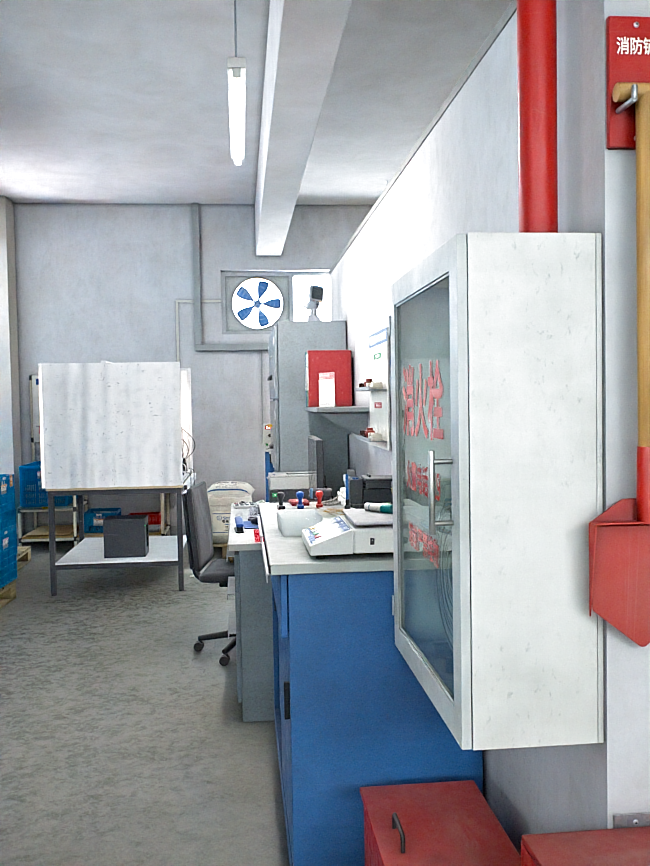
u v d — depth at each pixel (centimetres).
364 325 426.7
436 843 178.7
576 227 157.8
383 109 564.1
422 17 428.8
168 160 674.3
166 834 261.8
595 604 144.4
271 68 405.4
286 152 487.7
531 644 148.1
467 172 231.2
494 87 205.7
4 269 780.7
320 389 439.1
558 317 146.3
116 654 450.5
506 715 148.1
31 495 760.2
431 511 149.5
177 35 444.9
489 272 144.8
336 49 345.5
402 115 576.7
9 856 250.6
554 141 155.1
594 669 149.4
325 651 219.6
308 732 220.0
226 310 846.0
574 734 149.5
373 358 389.4
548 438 147.0
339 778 221.3
